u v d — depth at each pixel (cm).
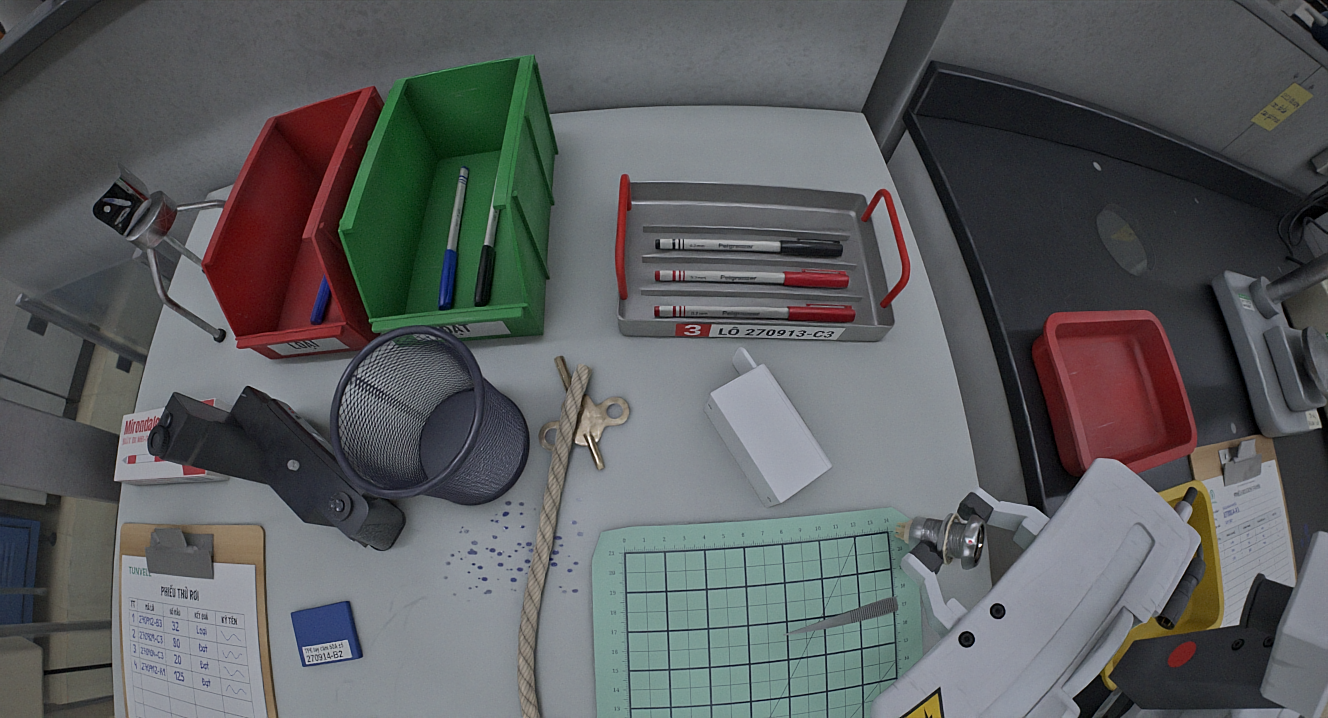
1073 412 25.2
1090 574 15.8
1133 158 38.5
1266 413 25.9
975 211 34.8
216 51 25.3
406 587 27.3
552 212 36.7
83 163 28.7
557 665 25.9
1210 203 38.6
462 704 24.9
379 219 29.2
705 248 34.4
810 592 26.9
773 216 36.0
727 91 39.9
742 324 30.6
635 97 40.3
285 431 24.7
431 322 28.4
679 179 37.7
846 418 31.0
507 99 33.4
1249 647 6.4
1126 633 12.6
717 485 29.6
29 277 41.2
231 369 32.5
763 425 27.8
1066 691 13.2
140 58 22.2
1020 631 15.9
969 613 17.8
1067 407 25.6
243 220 28.3
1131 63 28.3
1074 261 33.5
